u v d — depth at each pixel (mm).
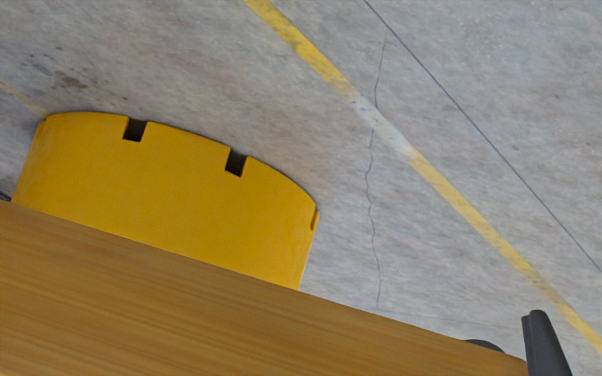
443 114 3327
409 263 4649
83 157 4017
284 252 4144
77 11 3371
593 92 2961
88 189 3965
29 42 3675
